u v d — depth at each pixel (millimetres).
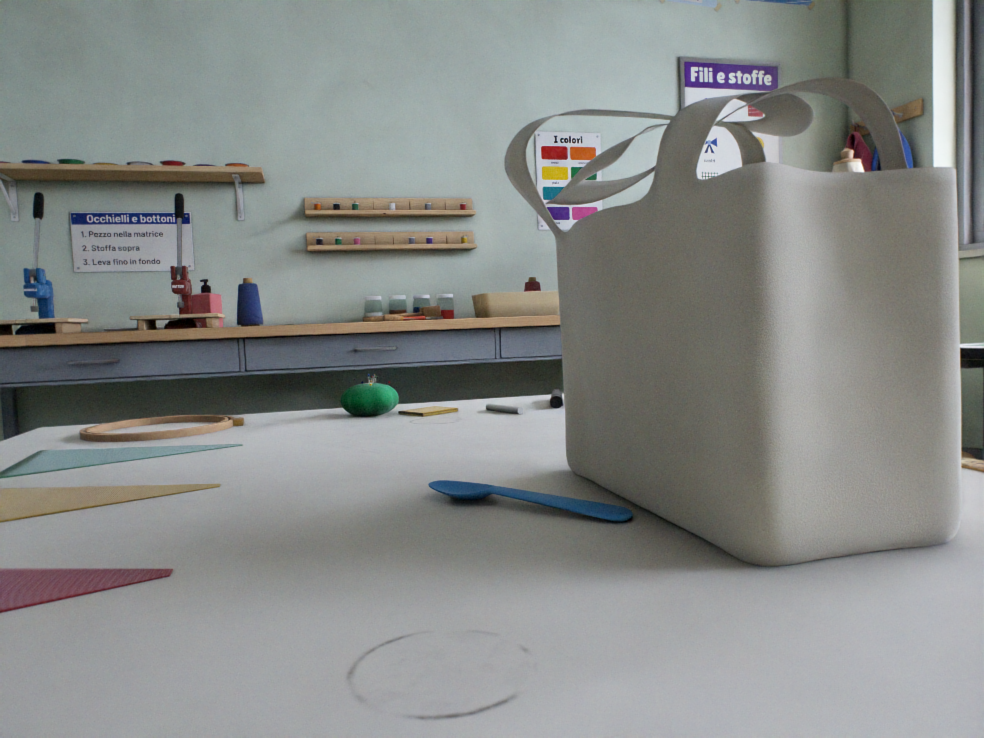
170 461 722
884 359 369
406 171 3051
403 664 265
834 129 3554
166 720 233
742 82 3406
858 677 243
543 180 3196
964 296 2996
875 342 369
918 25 3144
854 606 302
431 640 285
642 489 457
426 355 2484
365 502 518
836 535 357
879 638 271
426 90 3055
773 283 345
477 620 302
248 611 322
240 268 2908
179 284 2374
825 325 363
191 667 270
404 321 2430
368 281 3035
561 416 950
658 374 413
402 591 339
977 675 241
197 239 2863
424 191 3074
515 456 675
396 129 3032
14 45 2674
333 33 2951
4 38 2665
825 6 3507
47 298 2371
